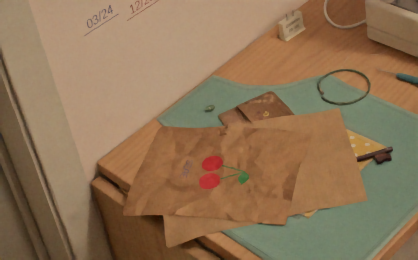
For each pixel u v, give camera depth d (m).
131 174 1.349
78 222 1.395
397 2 1.419
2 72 1.209
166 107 1.467
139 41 1.374
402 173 1.235
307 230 1.188
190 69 1.477
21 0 1.179
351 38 1.511
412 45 1.415
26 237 1.492
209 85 1.484
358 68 1.442
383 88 1.390
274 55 1.516
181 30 1.431
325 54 1.490
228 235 1.209
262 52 1.530
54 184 1.332
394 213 1.180
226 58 1.532
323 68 1.461
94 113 1.358
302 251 1.161
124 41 1.351
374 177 1.240
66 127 1.311
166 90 1.453
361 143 1.298
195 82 1.496
